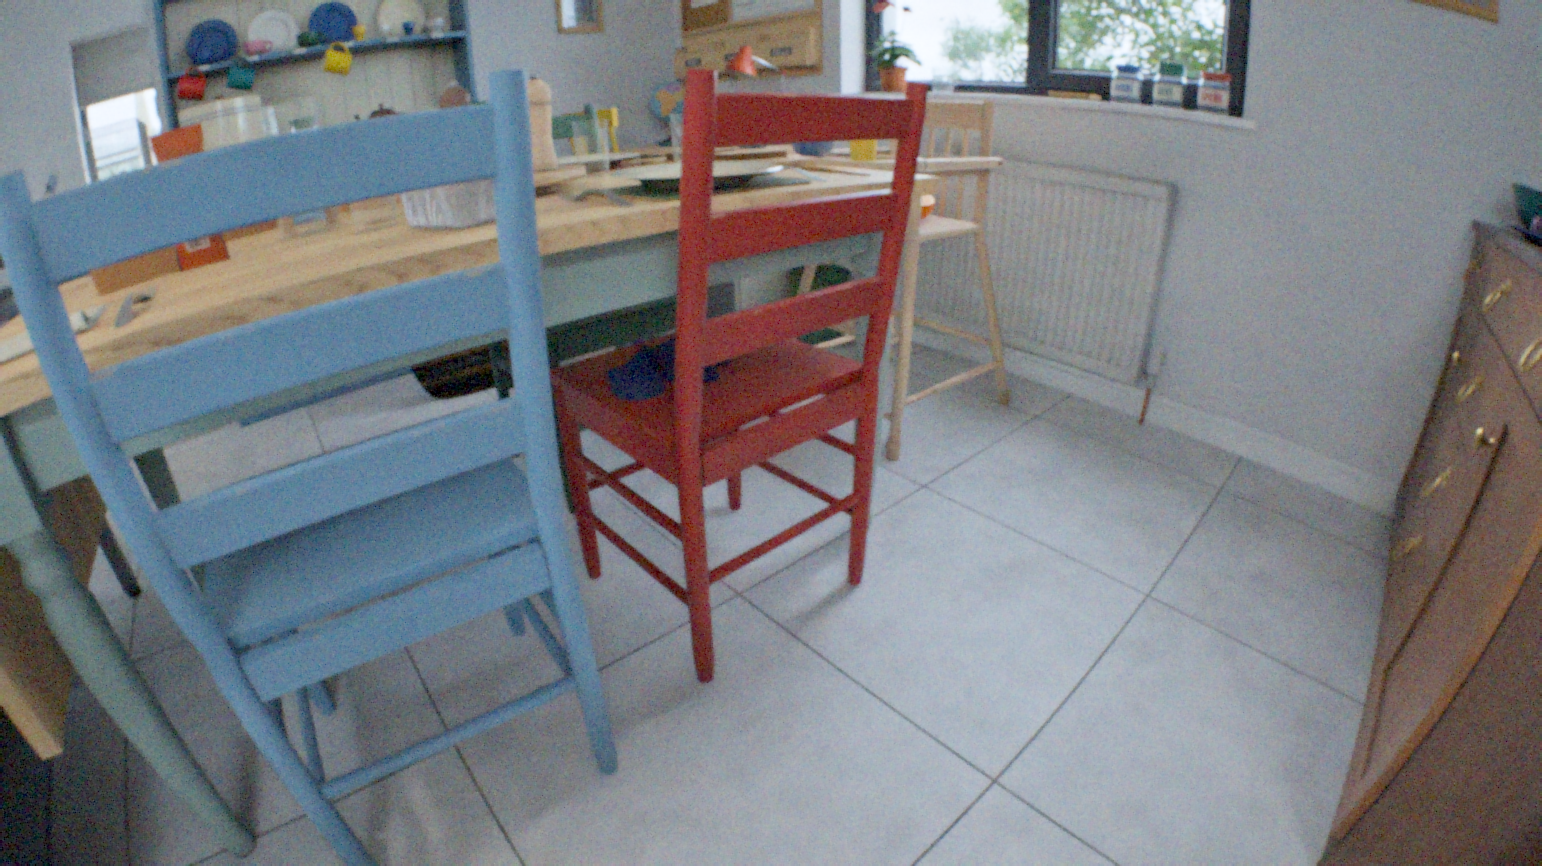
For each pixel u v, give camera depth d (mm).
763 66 2599
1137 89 1619
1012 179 1935
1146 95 1693
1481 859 425
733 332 843
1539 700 377
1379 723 692
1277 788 782
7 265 288
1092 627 1155
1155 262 1668
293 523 529
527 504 772
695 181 685
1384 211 1183
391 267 620
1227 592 1197
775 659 1143
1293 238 1406
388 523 739
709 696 1072
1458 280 1071
